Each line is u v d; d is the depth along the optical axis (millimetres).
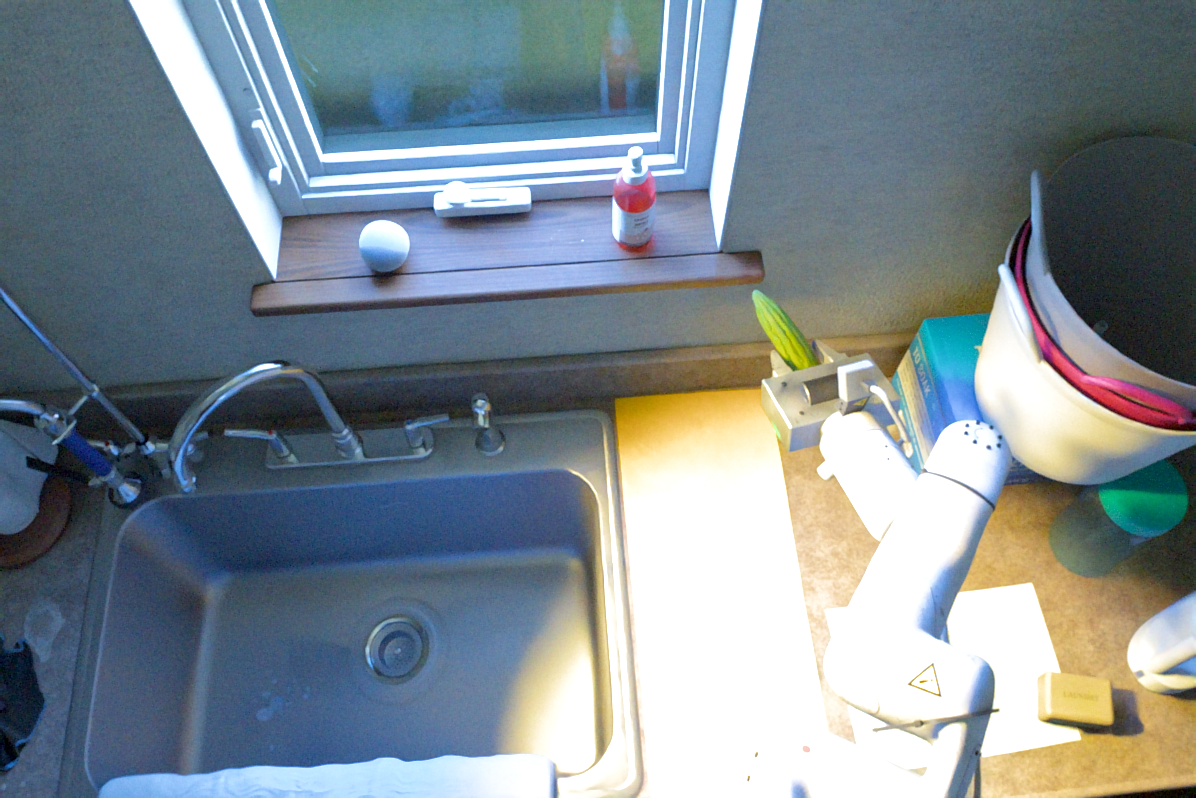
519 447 1419
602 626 1389
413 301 1170
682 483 1386
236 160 1069
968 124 1016
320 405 1271
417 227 1218
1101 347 901
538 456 1412
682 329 1344
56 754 1226
